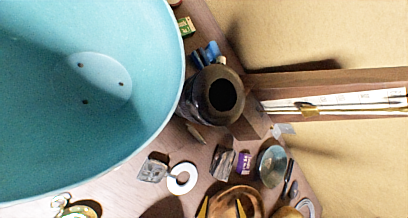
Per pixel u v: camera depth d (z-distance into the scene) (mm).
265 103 210
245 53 276
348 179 316
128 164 190
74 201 162
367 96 115
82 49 159
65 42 146
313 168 383
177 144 225
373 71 113
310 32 180
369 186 287
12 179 77
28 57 130
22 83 127
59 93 152
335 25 160
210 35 257
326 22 163
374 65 160
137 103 172
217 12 257
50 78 148
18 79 125
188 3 234
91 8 131
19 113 118
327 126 259
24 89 128
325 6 155
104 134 141
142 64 169
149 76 167
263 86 193
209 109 105
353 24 149
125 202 188
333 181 360
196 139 242
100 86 170
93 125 151
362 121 210
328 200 445
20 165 88
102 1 126
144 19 128
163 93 141
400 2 121
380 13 133
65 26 137
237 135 263
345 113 138
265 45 235
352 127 227
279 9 187
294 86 156
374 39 146
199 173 245
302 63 213
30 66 133
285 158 334
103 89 172
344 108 135
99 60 170
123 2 123
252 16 218
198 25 244
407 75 96
